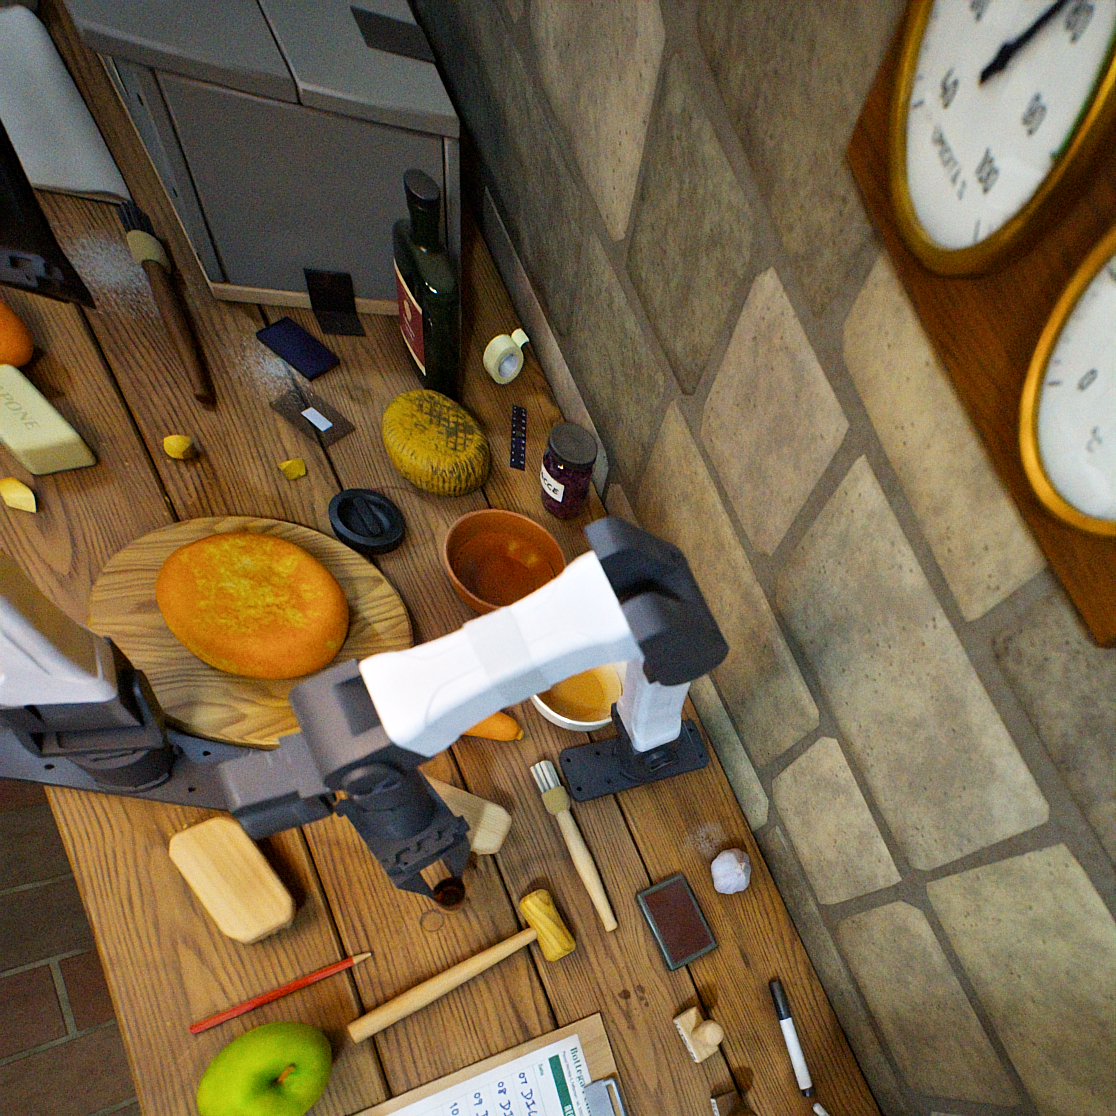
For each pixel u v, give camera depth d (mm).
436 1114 701
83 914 1367
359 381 944
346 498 864
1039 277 427
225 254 872
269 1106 592
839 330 579
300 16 798
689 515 839
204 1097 588
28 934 1335
